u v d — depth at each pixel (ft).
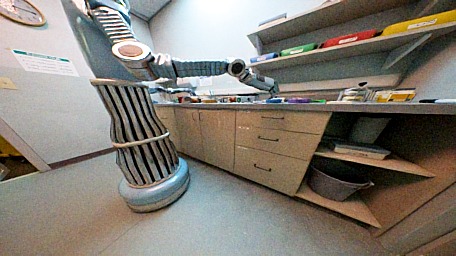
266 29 2.296
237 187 2.802
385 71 2.083
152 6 4.162
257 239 1.749
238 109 2.155
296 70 2.787
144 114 1.910
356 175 2.051
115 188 2.832
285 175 2.145
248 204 2.339
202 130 3.028
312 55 2.133
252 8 2.793
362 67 2.211
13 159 4.078
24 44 2.891
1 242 1.763
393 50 1.917
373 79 2.139
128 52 0.832
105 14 0.948
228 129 2.496
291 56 2.212
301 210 2.195
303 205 2.298
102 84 1.420
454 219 1.156
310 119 1.574
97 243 1.731
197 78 4.649
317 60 2.413
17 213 2.226
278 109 1.719
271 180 2.381
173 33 4.436
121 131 1.669
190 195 2.586
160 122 2.138
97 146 4.479
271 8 2.603
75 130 3.913
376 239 1.726
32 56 3.005
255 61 2.655
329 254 1.567
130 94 1.644
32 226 1.986
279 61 2.438
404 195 1.480
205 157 3.469
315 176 2.174
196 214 2.150
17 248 1.687
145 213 2.185
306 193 2.263
